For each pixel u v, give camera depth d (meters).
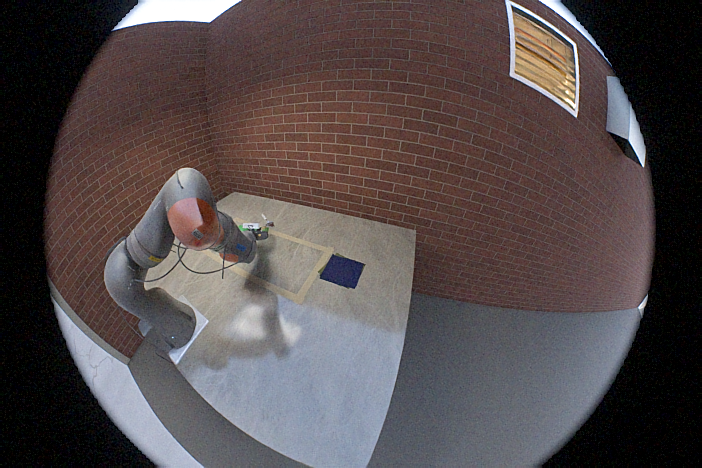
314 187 1.446
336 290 0.766
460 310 1.543
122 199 0.680
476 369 1.004
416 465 0.408
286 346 0.540
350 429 0.313
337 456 0.229
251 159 1.493
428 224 1.289
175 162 1.170
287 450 0.226
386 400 0.395
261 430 0.267
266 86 1.050
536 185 0.795
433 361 1.149
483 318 1.423
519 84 0.523
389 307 0.701
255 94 1.108
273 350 0.519
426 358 1.181
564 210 0.738
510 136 0.737
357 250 0.985
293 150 1.313
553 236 0.878
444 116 0.853
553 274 1.015
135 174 0.769
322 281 0.803
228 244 0.509
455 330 1.367
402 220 1.349
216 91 1.156
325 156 1.262
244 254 0.621
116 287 0.193
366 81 0.880
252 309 0.646
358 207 1.416
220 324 0.558
